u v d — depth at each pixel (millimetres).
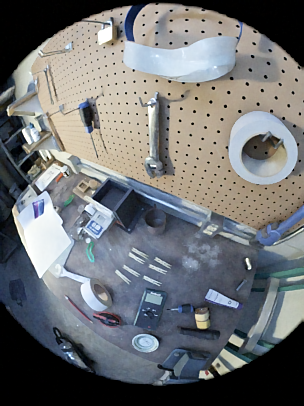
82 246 454
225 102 143
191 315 299
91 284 293
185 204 450
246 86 104
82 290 264
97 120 296
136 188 535
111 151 382
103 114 271
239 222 372
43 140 477
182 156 273
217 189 294
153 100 182
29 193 620
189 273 405
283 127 85
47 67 143
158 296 327
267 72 65
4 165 1139
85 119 268
